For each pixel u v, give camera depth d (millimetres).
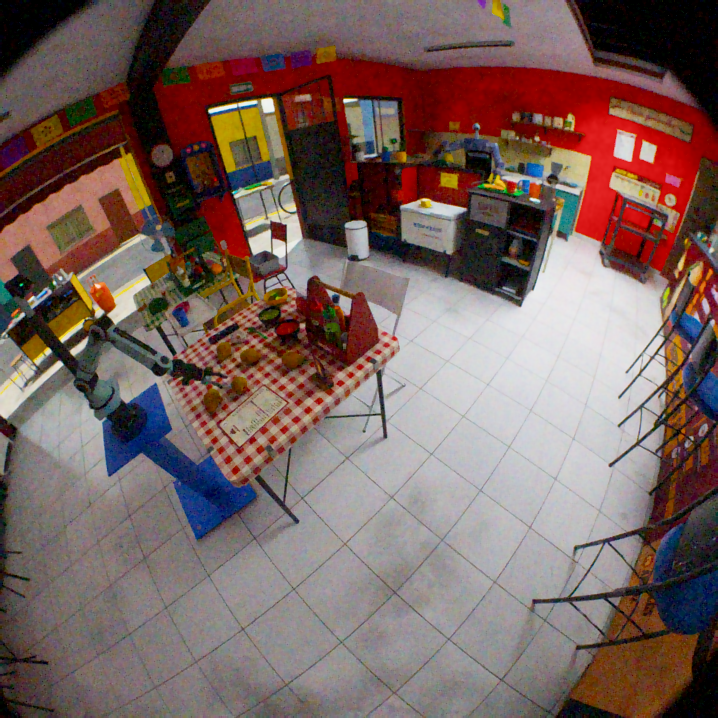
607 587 819
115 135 2067
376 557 1205
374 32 1543
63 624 926
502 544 1127
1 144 803
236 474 789
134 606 1077
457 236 2406
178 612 1073
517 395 1669
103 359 2762
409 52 2168
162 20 545
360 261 3168
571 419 1474
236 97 2094
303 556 1250
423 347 2074
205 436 895
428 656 862
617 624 637
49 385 2699
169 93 1641
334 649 940
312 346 1112
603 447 1300
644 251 2534
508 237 2037
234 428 899
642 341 1774
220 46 1335
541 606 882
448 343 2068
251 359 1060
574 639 723
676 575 299
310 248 3669
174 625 1023
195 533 1357
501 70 2292
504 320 2166
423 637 925
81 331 3542
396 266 2979
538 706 566
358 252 3110
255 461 811
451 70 2790
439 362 1954
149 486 1596
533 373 1764
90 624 964
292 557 1252
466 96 3027
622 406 1436
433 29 1386
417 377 1893
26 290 518
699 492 610
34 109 754
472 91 2888
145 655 893
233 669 885
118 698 686
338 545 1269
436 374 1886
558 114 2257
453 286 2586
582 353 1805
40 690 545
